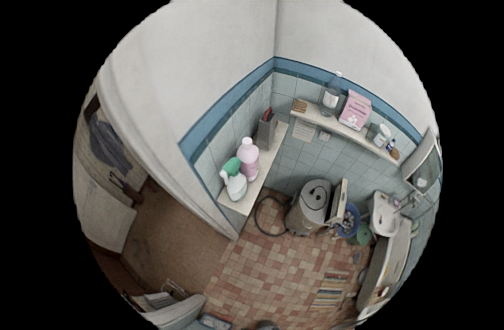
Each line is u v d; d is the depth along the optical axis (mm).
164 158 289
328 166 1212
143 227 1623
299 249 1603
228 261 1522
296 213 1284
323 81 680
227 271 1453
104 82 79
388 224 1037
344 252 1529
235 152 707
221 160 594
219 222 817
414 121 452
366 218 1591
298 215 1247
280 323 1033
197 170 451
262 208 1881
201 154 442
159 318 321
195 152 410
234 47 351
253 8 280
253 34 393
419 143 507
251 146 579
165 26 119
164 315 413
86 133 618
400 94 425
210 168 530
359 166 1030
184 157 375
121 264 1148
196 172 459
